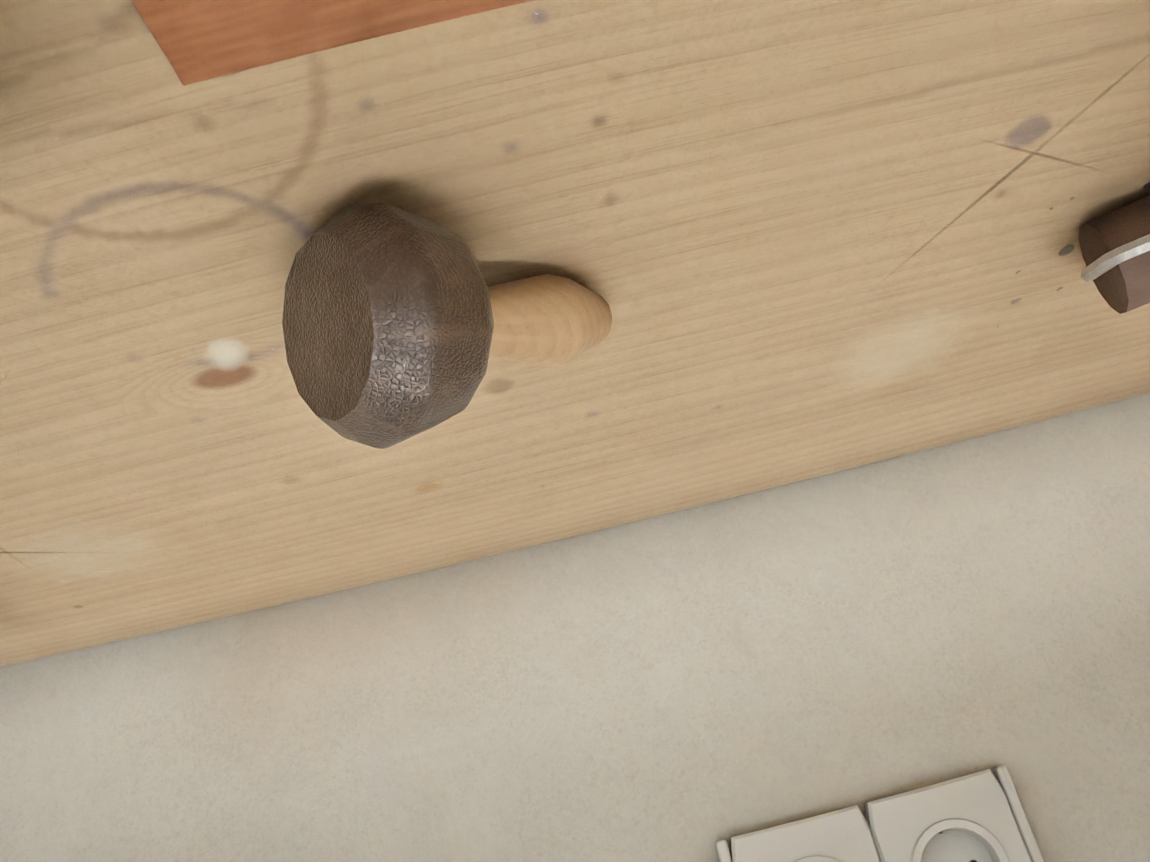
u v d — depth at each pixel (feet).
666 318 1.100
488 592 1.663
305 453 1.200
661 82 0.771
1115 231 1.040
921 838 1.342
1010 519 1.619
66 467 1.102
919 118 0.878
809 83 0.808
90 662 1.675
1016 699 1.462
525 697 1.558
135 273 0.834
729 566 1.637
